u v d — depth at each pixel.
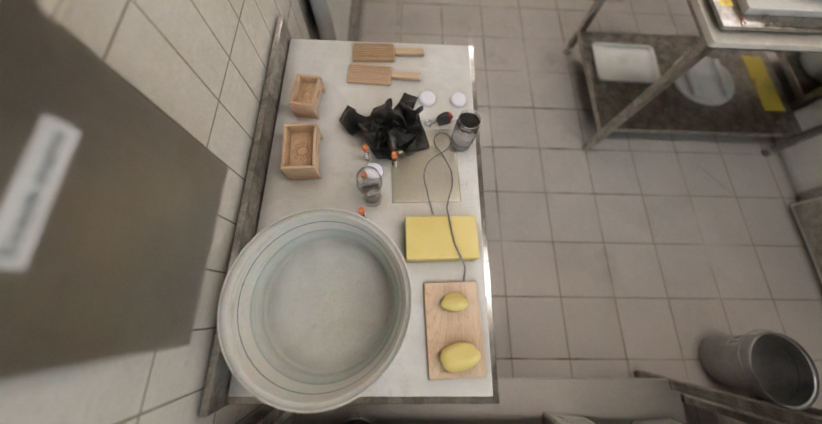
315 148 0.856
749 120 1.895
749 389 1.410
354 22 2.022
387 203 0.894
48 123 0.254
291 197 0.888
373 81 1.019
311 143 0.897
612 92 1.924
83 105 0.282
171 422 0.579
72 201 0.275
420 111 0.926
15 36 0.227
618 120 1.691
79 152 0.280
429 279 0.828
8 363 0.232
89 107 0.288
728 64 2.036
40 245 0.251
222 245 0.734
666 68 2.004
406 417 1.297
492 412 1.315
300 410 0.584
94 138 0.293
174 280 0.402
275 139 0.947
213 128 0.689
